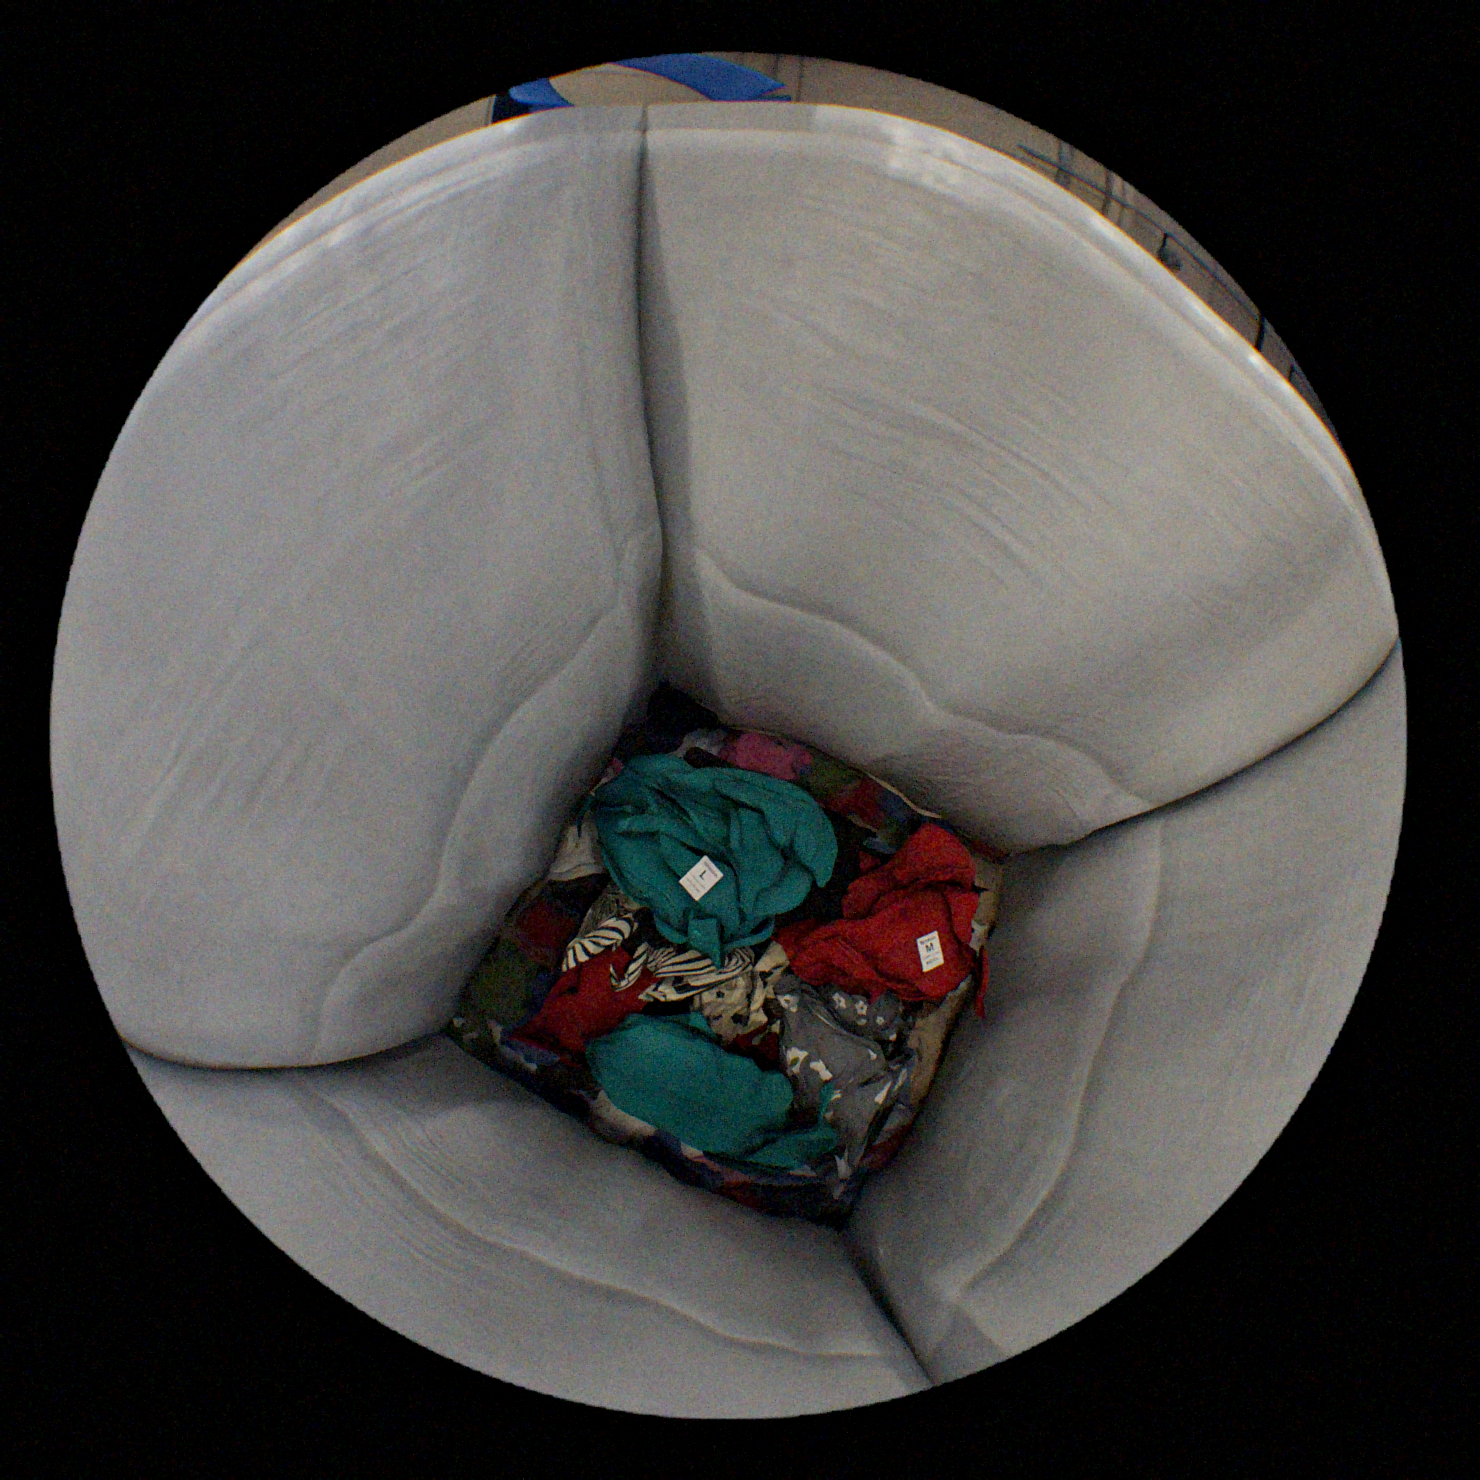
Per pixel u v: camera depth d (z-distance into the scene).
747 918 0.475
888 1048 0.498
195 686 0.096
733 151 0.127
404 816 0.256
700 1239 0.266
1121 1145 0.156
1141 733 0.310
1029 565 0.260
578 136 0.089
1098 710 0.317
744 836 0.452
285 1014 0.188
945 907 0.472
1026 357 0.167
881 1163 0.498
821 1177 0.390
